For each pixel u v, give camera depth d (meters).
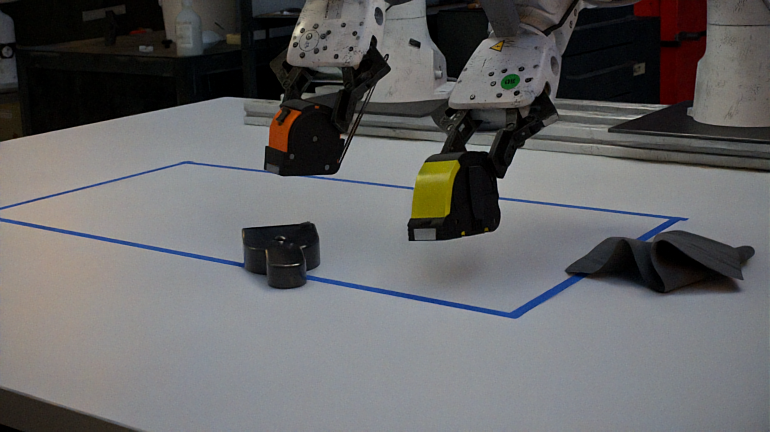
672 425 0.822
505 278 1.173
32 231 1.439
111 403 0.901
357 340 1.015
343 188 1.604
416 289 1.150
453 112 1.269
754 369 0.916
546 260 1.229
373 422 0.847
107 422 0.871
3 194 1.654
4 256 1.330
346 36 1.341
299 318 1.078
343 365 0.959
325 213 1.469
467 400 0.879
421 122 1.928
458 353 0.975
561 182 1.586
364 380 0.926
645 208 1.428
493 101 1.217
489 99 1.221
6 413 0.946
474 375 0.927
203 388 0.923
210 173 1.739
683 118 1.765
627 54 3.527
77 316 1.110
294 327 1.055
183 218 1.473
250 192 1.603
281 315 1.089
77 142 2.047
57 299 1.165
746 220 1.354
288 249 1.209
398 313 1.081
